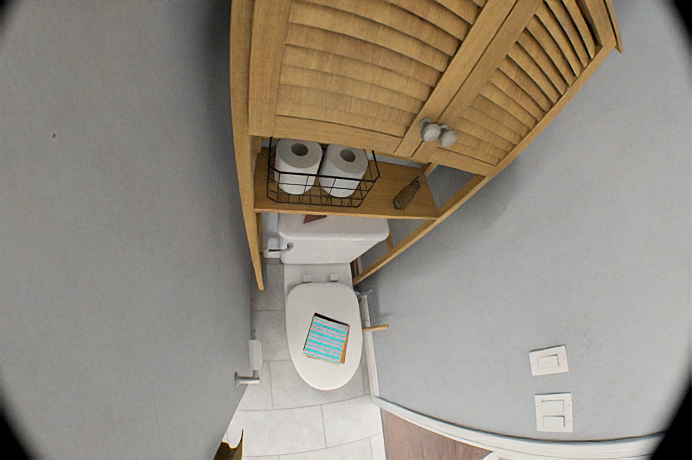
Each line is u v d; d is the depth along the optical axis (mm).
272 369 1102
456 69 244
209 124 348
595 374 186
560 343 302
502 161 431
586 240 288
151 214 176
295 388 1081
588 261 277
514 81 253
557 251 361
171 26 141
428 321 813
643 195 152
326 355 856
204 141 334
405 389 874
